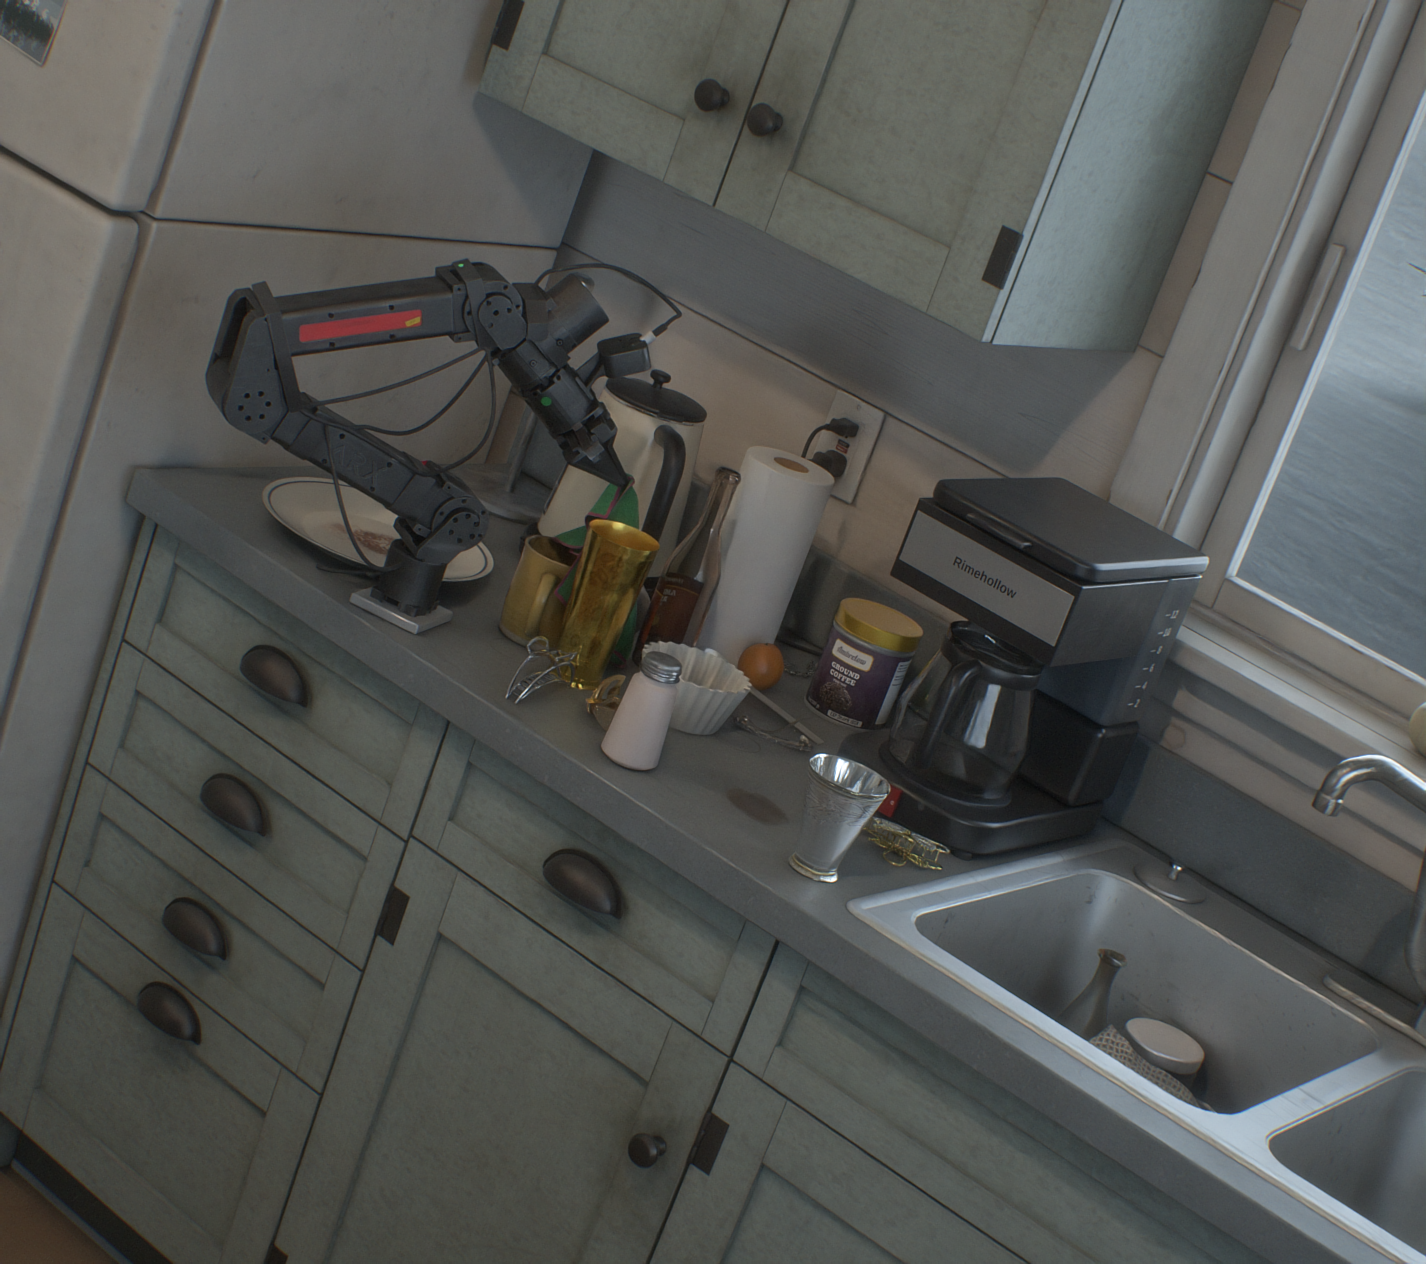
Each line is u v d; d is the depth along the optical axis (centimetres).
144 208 296.1
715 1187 271.8
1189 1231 242.5
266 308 271.8
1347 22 289.1
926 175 285.3
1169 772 306.2
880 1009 259.8
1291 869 298.4
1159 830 307.3
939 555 283.3
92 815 319.8
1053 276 286.6
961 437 321.3
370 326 277.3
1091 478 312.1
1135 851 304.3
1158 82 284.7
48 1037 326.9
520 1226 287.4
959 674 280.6
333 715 298.0
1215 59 291.6
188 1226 315.0
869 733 297.3
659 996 274.3
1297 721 292.7
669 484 312.3
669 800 273.0
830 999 262.9
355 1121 298.7
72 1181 335.9
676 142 302.0
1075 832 300.3
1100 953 287.6
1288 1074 285.5
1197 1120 245.6
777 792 284.8
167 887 314.4
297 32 297.9
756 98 295.6
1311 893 297.2
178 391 309.8
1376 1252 233.4
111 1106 322.3
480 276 279.4
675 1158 274.4
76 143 292.4
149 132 288.6
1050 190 278.6
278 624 300.8
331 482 318.7
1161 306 305.7
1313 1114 255.9
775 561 310.2
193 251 301.6
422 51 313.9
